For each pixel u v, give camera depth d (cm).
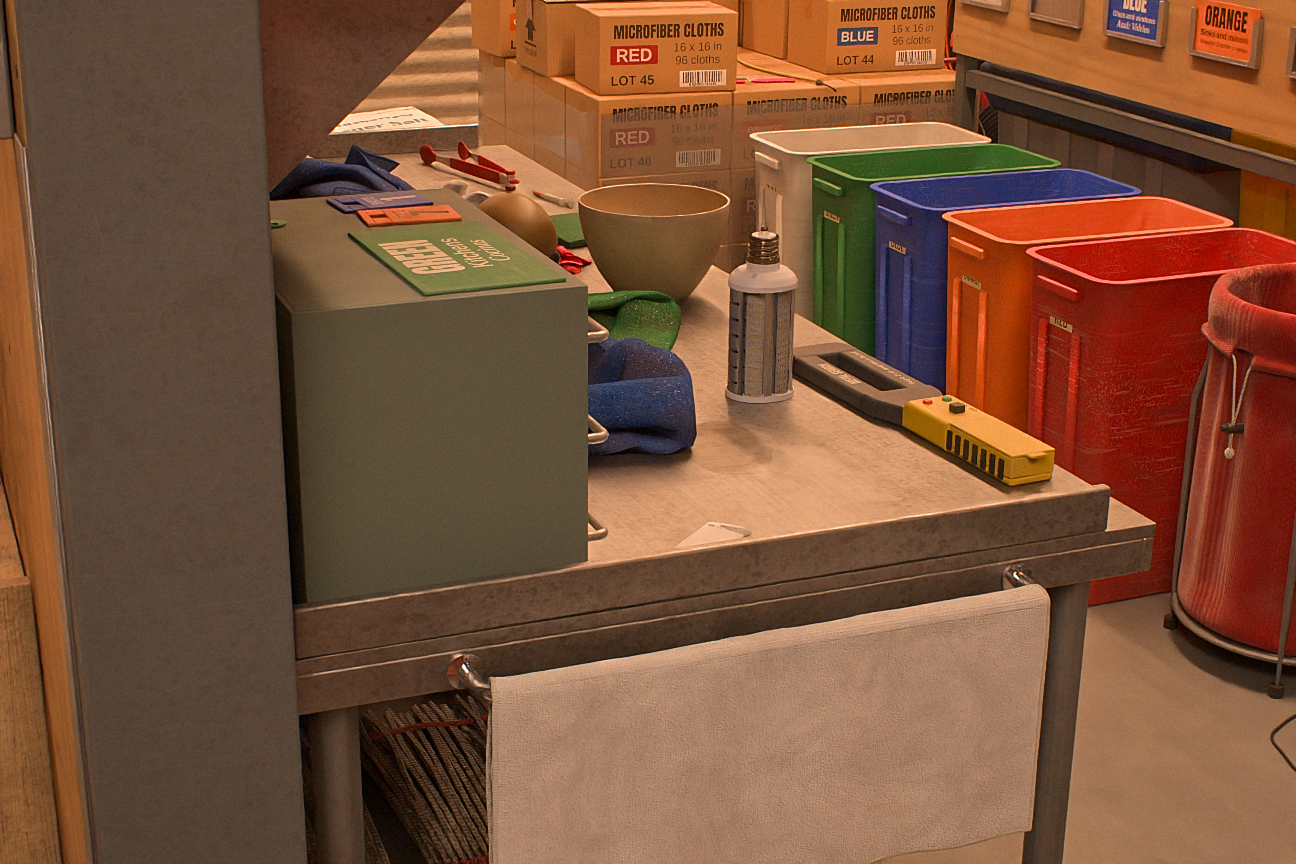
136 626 124.7
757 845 152.4
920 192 410.4
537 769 141.4
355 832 148.3
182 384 120.8
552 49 482.2
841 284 423.3
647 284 225.0
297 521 139.9
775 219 451.2
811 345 206.8
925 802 157.2
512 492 143.8
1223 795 290.6
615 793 145.0
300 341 133.9
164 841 130.3
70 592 126.4
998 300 364.2
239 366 121.9
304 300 136.2
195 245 118.4
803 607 153.5
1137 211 396.1
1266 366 308.7
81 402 118.8
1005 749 158.4
